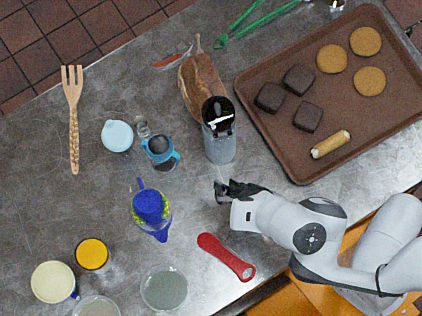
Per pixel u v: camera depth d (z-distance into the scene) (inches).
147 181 67.23
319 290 73.67
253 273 65.56
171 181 67.27
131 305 65.58
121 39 106.80
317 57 68.68
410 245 50.13
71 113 67.61
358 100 68.50
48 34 106.88
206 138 61.43
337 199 67.27
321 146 66.35
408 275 50.01
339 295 73.63
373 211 67.25
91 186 67.08
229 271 66.16
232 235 66.64
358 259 59.38
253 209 53.15
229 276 66.10
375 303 70.93
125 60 68.86
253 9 68.80
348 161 66.96
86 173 67.24
